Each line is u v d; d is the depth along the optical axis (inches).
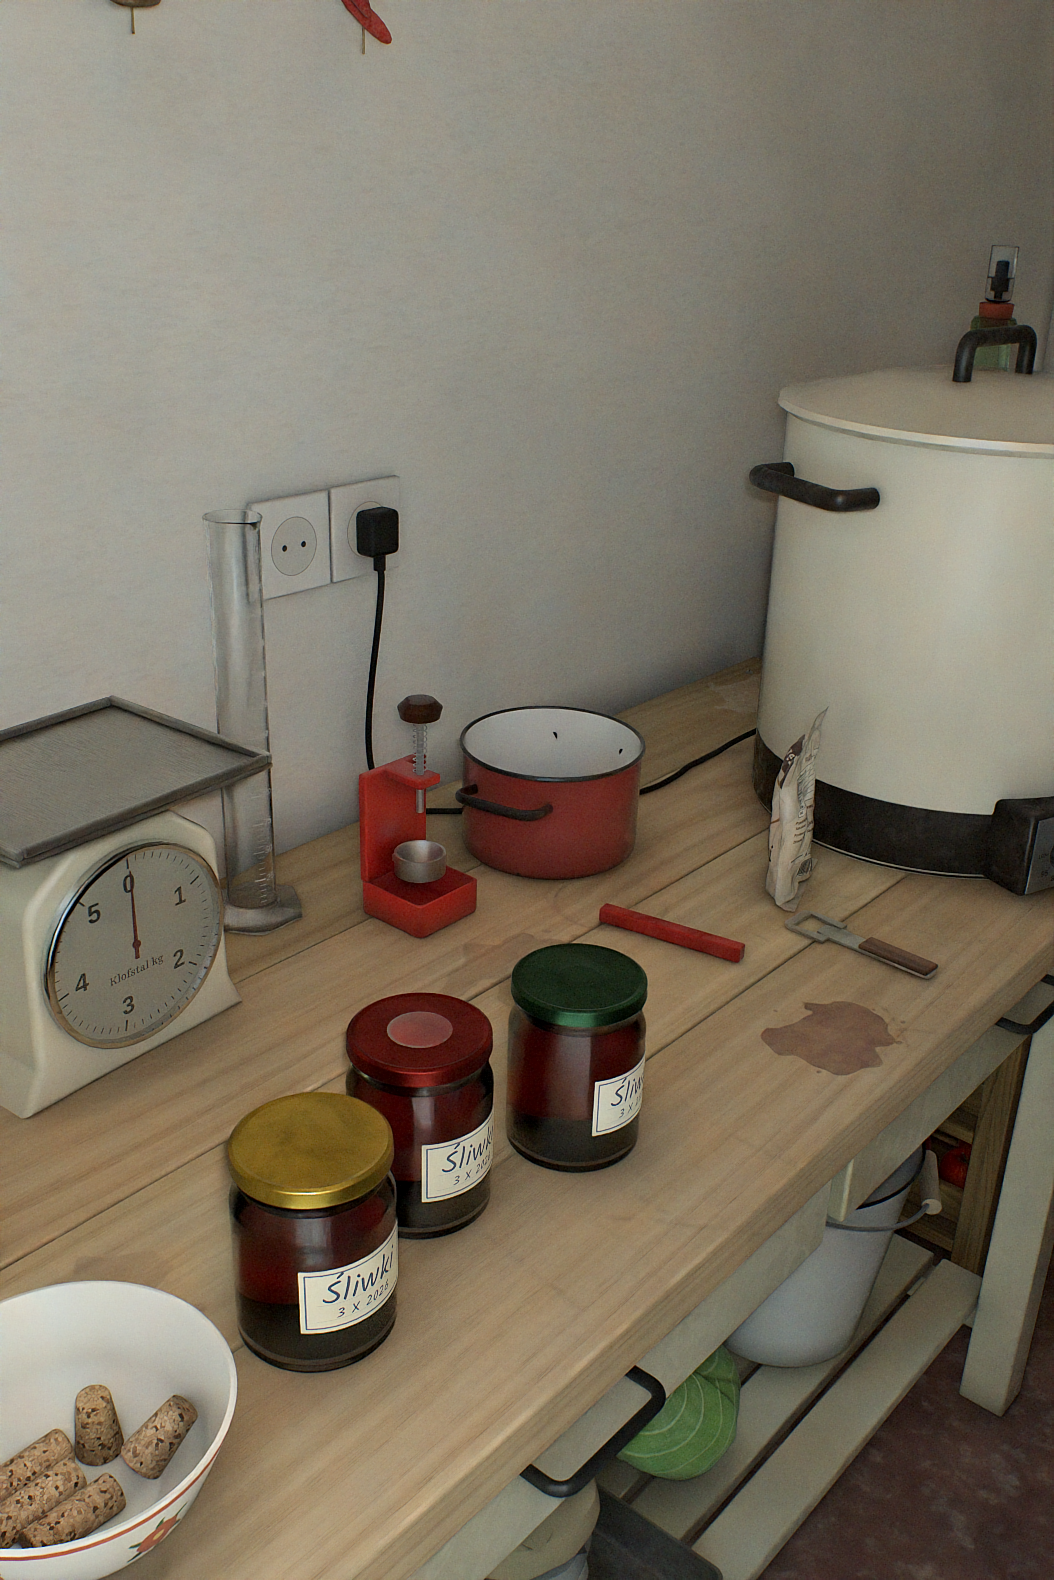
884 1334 69.54
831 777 51.72
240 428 45.89
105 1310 28.20
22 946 35.64
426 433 52.26
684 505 66.17
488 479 55.51
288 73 43.44
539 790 48.43
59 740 39.57
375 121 46.46
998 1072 72.70
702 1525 66.78
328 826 54.24
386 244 48.29
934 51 71.58
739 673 70.57
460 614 56.51
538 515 58.42
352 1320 29.41
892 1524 67.11
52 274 39.54
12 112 37.38
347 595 51.57
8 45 36.80
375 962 44.76
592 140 54.50
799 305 68.76
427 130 48.22
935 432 45.50
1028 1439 71.83
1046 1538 66.62
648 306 59.98
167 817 38.07
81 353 40.90
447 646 56.47
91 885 36.18
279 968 44.25
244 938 45.85
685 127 58.48
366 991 43.22
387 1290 30.05
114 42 38.95
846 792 51.49
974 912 48.94
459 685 57.69
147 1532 23.88
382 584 51.24
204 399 44.53
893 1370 67.47
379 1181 28.77
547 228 54.01
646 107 56.31
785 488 48.02
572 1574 53.37
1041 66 80.86
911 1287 73.45
